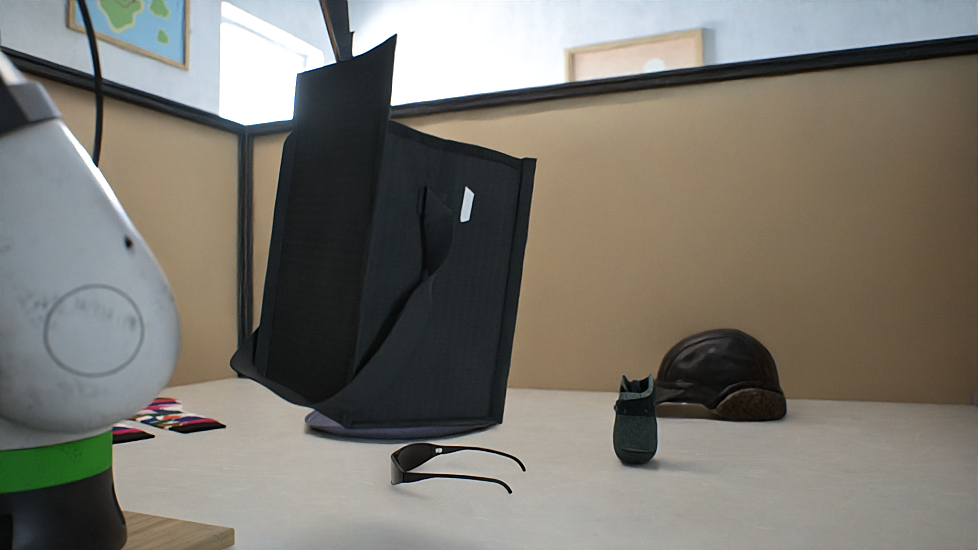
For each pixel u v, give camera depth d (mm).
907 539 594
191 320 1747
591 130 1575
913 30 2363
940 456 891
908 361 1328
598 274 1560
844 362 1370
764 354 1198
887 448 945
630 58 2745
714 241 1469
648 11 2729
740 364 1179
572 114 1592
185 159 1738
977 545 574
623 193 1544
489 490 771
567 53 2837
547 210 1609
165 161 1679
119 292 377
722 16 2617
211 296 1813
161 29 2341
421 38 3129
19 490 485
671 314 1498
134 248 398
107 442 553
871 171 1360
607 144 1560
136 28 2248
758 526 638
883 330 1346
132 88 1556
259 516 683
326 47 3217
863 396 1356
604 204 1559
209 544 574
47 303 351
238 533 633
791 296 1410
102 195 389
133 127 1593
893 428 1083
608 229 1554
